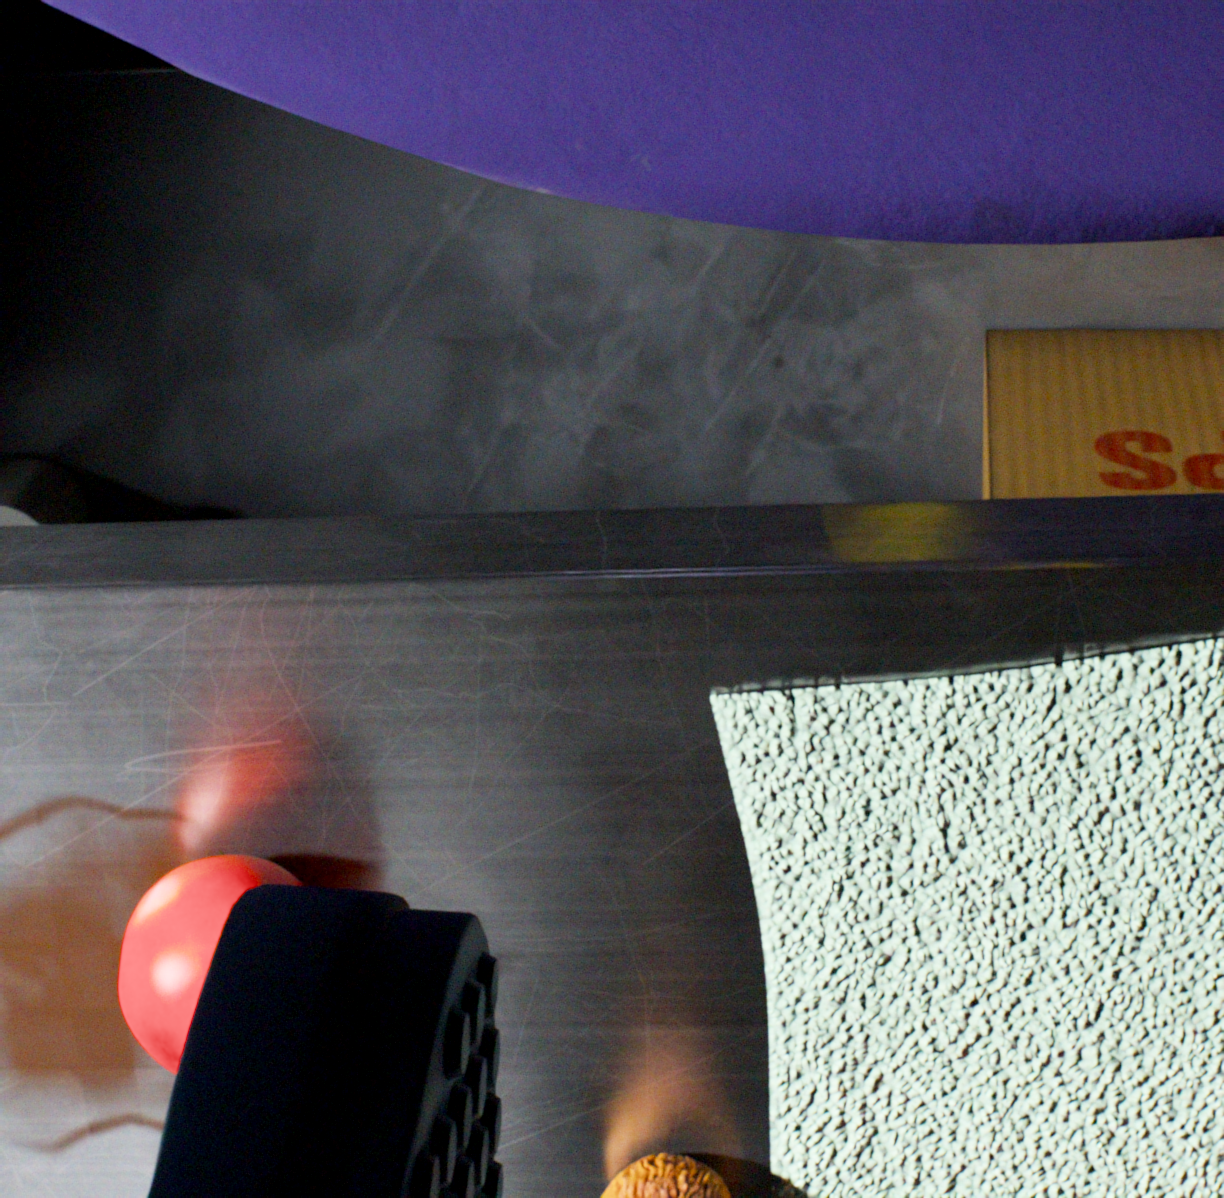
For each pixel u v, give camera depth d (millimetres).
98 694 756
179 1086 122
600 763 750
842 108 261
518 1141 797
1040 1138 780
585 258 1383
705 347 1395
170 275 1406
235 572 746
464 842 763
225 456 1441
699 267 1379
